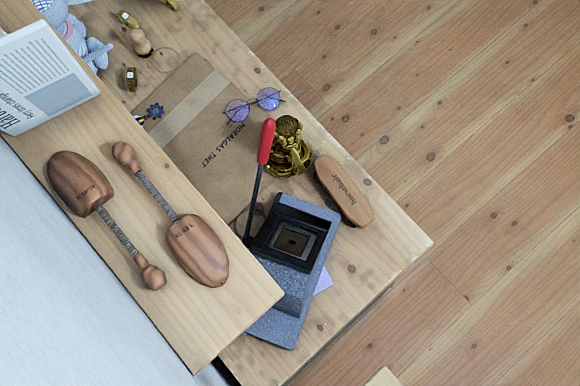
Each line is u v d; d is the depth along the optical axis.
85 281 0.720
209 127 1.461
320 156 1.396
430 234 2.139
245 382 1.305
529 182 2.185
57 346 0.441
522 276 2.095
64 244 0.784
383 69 2.316
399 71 2.312
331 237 1.362
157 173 1.024
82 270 0.757
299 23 2.375
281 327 1.308
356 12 2.384
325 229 1.312
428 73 2.308
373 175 2.201
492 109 2.263
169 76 1.499
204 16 1.548
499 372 2.013
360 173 1.428
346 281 1.359
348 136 2.244
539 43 2.332
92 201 0.982
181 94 1.486
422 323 2.057
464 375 2.011
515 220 2.148
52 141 1.043
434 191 2.181
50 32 0.760
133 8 1.557
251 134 1.454
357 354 2.033
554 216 2.150
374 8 2.387
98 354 0.525
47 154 1.037
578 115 2.250
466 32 2.351
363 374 2.016
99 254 0.989
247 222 1.265
